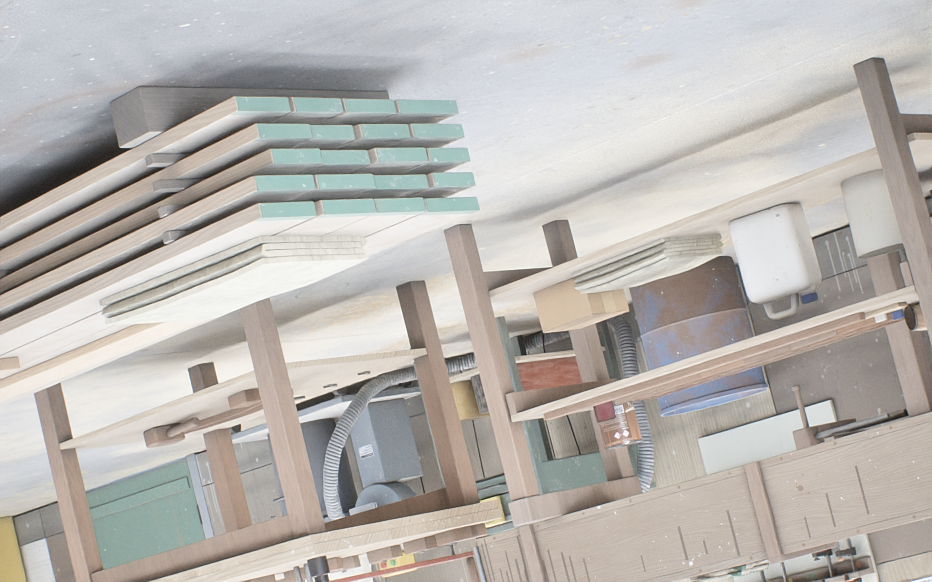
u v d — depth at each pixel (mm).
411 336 6947
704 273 8094
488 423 9361
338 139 3979
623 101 5059
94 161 4387
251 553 6425
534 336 9098
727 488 5730
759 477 5646
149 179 4014
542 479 8246
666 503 5863
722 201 6883
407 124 4219
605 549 6008
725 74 5033
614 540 5986
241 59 3915
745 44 4776
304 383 6890
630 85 4909
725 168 6293
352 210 3929
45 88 3780
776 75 5180
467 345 8992
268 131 3837
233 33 3740
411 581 9708
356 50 4049
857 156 5344
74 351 4655
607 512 5996
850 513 5486
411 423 9653
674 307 8084
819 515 5547
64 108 3939
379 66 4206
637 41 4511
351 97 4325
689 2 4292
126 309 4122
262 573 6683
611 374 8755
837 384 8212
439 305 7641
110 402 8051
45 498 11090
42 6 3330
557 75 4641
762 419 8444
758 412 8455
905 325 7236
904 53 5280
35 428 8265
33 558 11506
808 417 8280
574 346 6443
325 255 4065
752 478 5660
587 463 8476
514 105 4826
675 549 5852
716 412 8585
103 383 7520
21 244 4278
